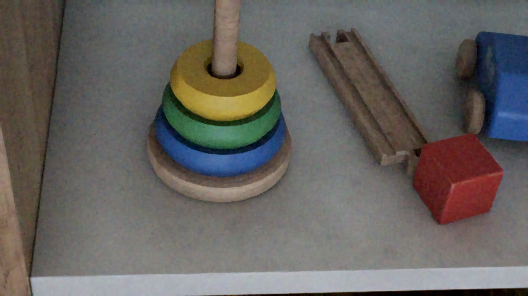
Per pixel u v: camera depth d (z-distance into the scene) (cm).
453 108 66.7
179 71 55.3
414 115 65.7
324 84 67.6
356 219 57.6
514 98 61.0
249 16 73.3
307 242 55.9
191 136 55.4
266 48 70.3
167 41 70.0
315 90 67.0
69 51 68.1
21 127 49.8
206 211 57.1
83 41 69.2
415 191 59.9
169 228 55.9
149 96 65.0
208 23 72.2
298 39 71.5
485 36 67.9
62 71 66.3
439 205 57.1
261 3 74.8
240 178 57.3
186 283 53.9
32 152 54.0
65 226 55.3
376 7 75.7
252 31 71.8
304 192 59.1
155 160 58.2
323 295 97.1
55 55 66.3
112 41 69.4
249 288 54.8
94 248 54.2
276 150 57.9
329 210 58.0
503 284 56.8
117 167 59.4
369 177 60.6
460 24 74.8
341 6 75.4
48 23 62.2
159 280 53.4
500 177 56.5
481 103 62.5
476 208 57.9
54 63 65.6
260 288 54.9
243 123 55.2
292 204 58.2
